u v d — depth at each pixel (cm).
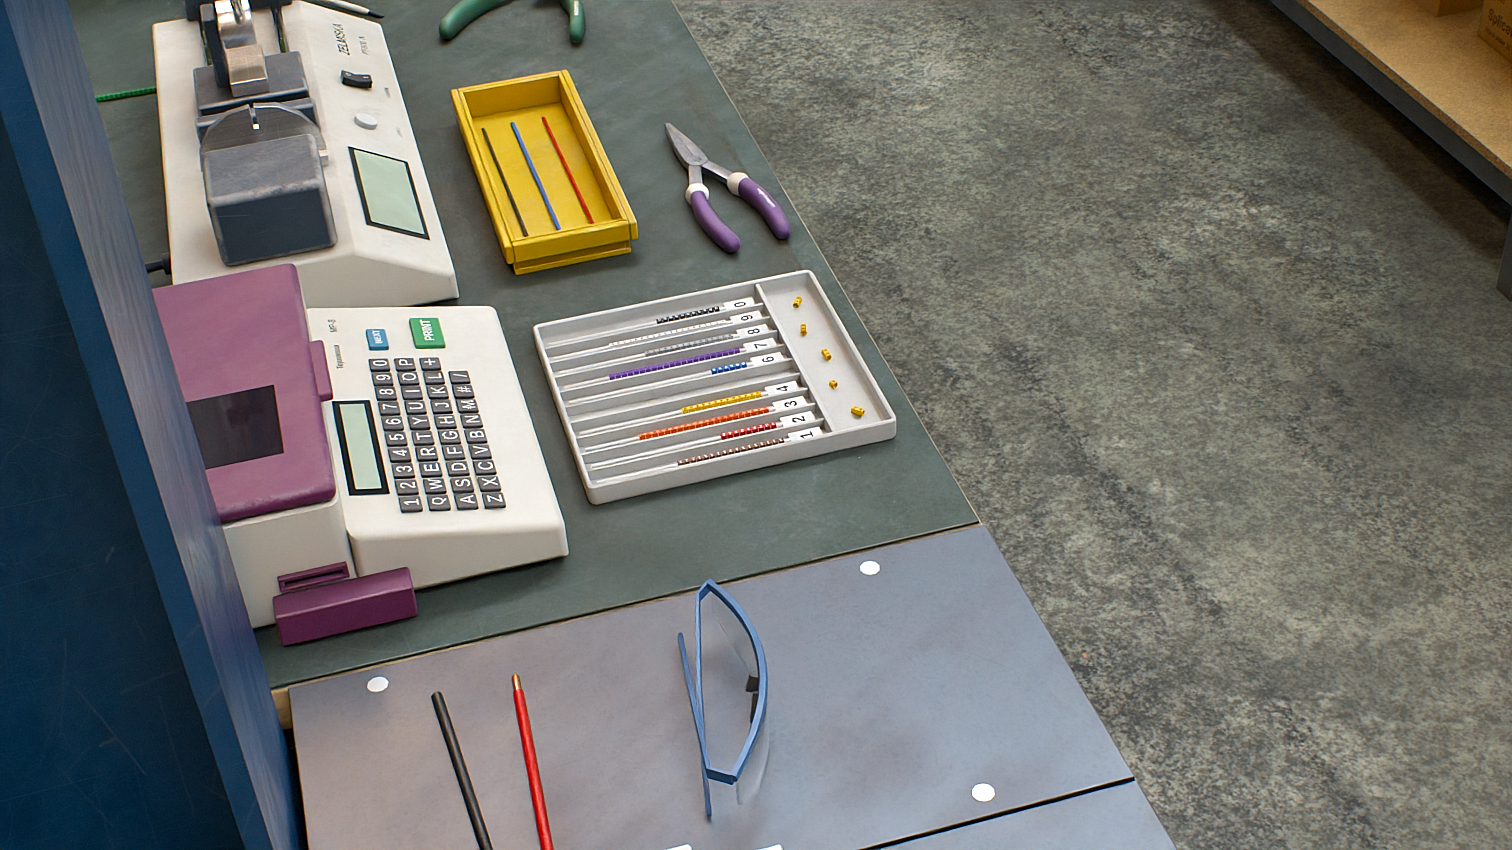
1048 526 253.4
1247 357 280.7
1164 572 245.2
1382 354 279.6
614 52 170.6
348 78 155.3
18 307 78.5
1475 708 224.3
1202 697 227.8
